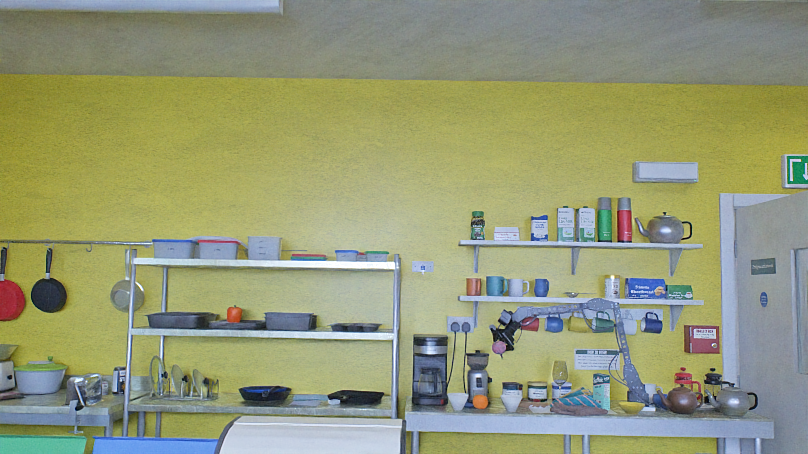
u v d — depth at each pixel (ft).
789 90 13.507
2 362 12.623
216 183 13.462
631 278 12.780
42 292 12.937
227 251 13.345
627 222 12.863
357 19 10.648
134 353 13.194
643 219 13.317
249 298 13.262
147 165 13.507
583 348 13.116
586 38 11.257
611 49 11.736
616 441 12.961
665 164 13.115
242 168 13.483
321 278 13.281
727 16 10.280
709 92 13.519
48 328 13.251
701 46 11.520
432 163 13.453
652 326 12.855
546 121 13.502
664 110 13.497
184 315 11.866
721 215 13.256
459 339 13.154
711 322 13.134
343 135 13.519
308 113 13.564
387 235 13.340
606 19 10.473
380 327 13.189
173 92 13.628
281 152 13.502
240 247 13.349
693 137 13.446
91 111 13.612
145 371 13.162
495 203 13.373
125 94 13.635
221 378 13.136
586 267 13.248
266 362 13.154
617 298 12.751
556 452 12.955
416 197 13.399
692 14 10.231
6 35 11.599
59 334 13.239
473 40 11.437
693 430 11.206
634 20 10.492
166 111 13.597
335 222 13.372
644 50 11.754
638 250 13.266
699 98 13.511
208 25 10.999
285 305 13.244
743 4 9.853
